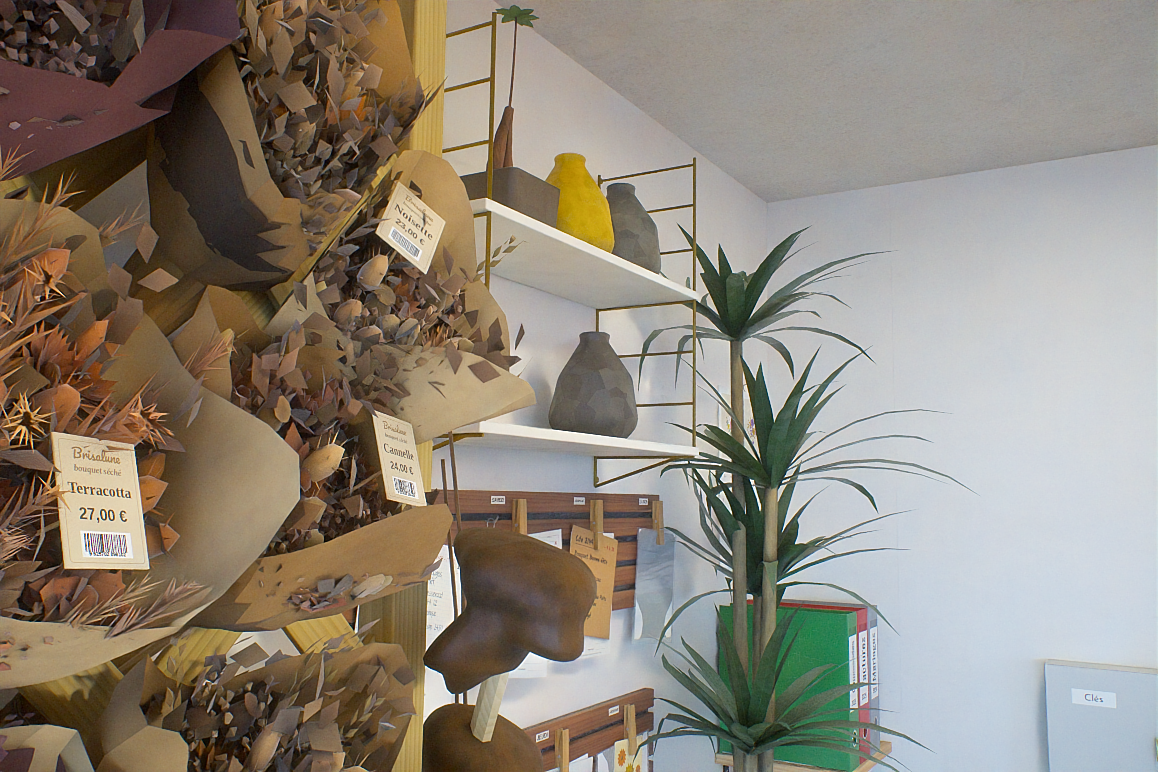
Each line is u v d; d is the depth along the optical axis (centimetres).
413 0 89.5
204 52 48.7
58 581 44.1
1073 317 221.2
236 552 49.4
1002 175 232.4
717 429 170.8
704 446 220.4
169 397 53.6
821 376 249.6
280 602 57.0
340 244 65.8
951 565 228.8
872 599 237.2
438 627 134.5
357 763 65.1
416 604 85.4
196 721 55.7
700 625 214.0
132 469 46.0
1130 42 169.3
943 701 226.5
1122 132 209.8
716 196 233.2
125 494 45.0
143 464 51.8
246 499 50.0
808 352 252.1
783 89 190.2
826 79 185.4
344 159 61.0
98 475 44.0
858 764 208.3
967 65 178.8
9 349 40.3
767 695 170.8
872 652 221.6
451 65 147.8
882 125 207.6
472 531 84.7
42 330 47.2
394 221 66.8
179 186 58.1
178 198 58.9
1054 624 216.5
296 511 51.1
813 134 213.2
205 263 61.9
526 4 159.0
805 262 255.2
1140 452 211.6
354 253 69.6
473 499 143.8
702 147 222.0
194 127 54.1
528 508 155.9
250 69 55.6
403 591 84.0
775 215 260.9
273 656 60.0
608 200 167.1
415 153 75.6
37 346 47.1
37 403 45.9
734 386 191.2
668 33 168.1
